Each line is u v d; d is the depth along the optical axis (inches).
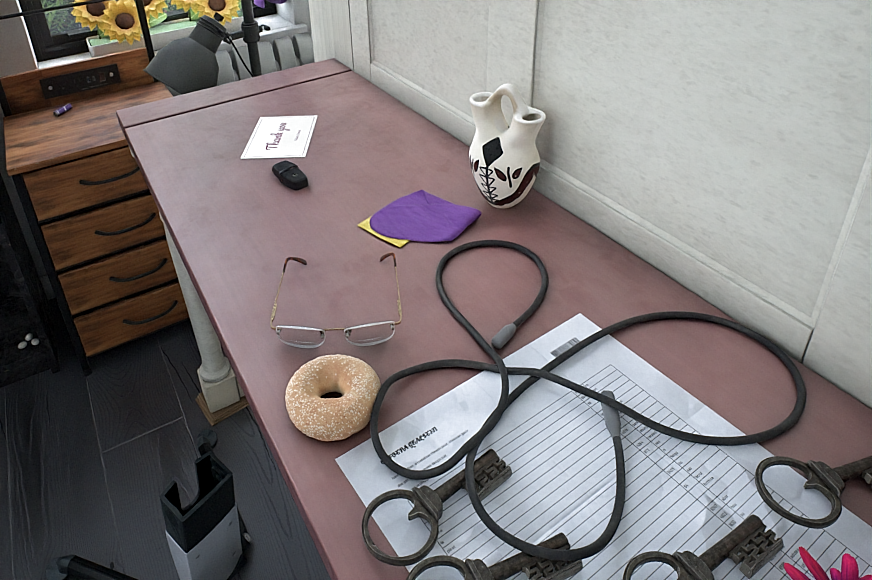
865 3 18.89
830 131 20.76
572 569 17.32
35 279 68.28
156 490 53.51
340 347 25.38
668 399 22.33
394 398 23.06
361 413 21.62
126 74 67.64
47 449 57.57
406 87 44.93
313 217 33.56
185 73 54.32
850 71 19.75
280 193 35.84
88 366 64.79
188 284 53.10
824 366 22.79
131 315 64.72
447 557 17.59
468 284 28.26
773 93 22.11
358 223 32.85
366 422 21.80
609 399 21.56
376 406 21.83
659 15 25.36
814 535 17.98
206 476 43.03
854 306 21.28
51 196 56.17
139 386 63.50
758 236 24.08
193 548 41.15
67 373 65.48
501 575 17.13
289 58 72.16
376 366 24.42
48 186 55.71
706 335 24.84
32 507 52.68
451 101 40.72
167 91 66.75
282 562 47.81
